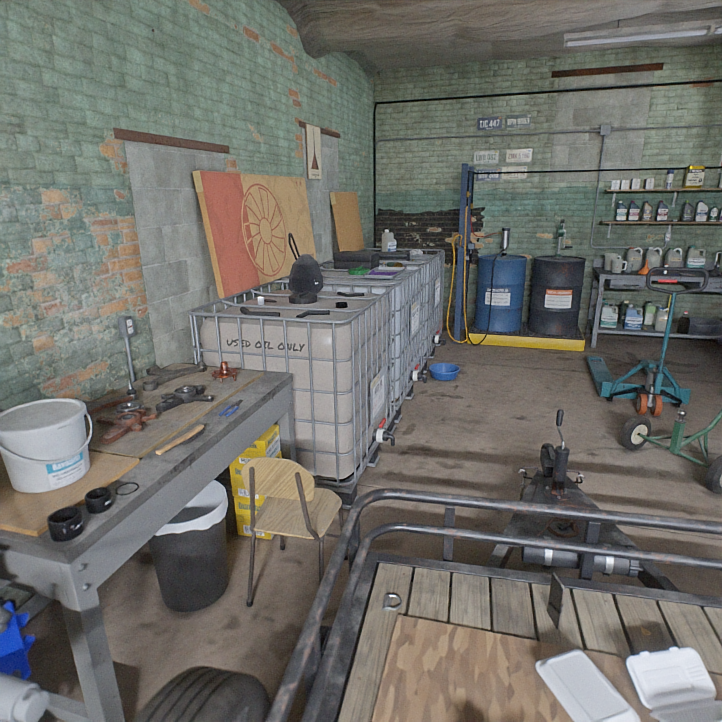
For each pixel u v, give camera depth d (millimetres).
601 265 6366
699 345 6145
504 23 4004
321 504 2419
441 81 6296
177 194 2987
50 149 2167
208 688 1016
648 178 5837
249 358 2922
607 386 4475
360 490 3230
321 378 2831
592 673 1375
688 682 1413
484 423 4144
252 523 2208
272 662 2048
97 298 2474
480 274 6256
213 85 3242
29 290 2129
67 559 1410
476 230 6706
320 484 3032
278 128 4141
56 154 2201
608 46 5375
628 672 1460
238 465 2679
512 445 3778
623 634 1601
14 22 1978
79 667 1560
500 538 1841
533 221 6476
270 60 3925
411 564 1914
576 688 1334
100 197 2442
